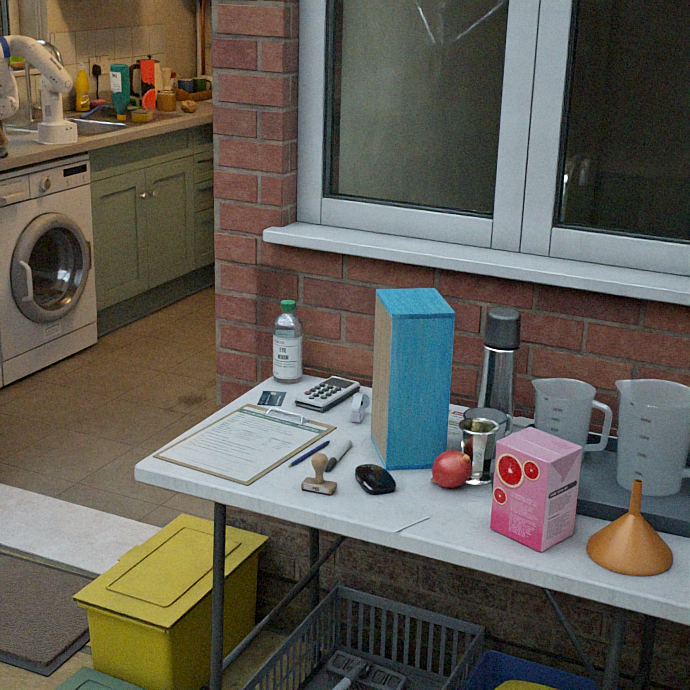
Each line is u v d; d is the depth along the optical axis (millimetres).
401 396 2136
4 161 4192
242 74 2533
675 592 1798
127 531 3421
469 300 2456
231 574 2720
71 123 4564
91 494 3641
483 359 2316
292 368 2584
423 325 2095
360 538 1998
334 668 2684
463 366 2509
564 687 2513
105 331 5118
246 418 2395
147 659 2563
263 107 2535
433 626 2706
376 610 2810
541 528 1888
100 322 5075
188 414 4276
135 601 2566
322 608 2723
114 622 2571
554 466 1858
